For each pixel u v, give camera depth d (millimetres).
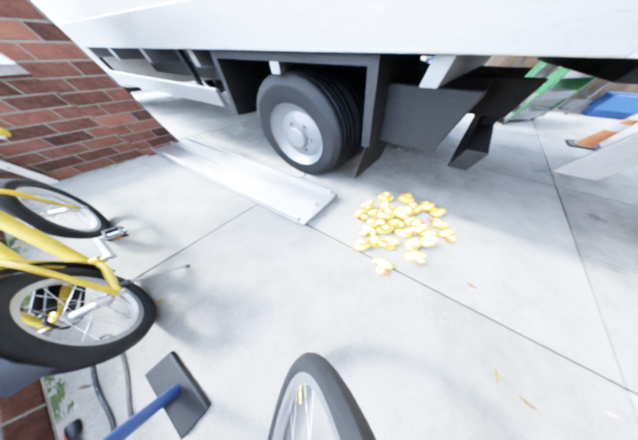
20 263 336
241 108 886
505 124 1945
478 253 702
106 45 999
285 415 344
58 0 871
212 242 729
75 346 300
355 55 405
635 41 217
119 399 403
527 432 373
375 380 430
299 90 592
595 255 701
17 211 481
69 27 1059
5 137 398
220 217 837
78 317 380
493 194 992
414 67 572
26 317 337
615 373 443
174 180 1066
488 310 548
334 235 763
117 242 725
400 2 291
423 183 1068
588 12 218
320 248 713
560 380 433
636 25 209
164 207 886
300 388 323
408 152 1389
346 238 752
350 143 793
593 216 867
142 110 1105
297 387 334
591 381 432
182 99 2718
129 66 1688
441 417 387
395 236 762
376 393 414
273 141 987
